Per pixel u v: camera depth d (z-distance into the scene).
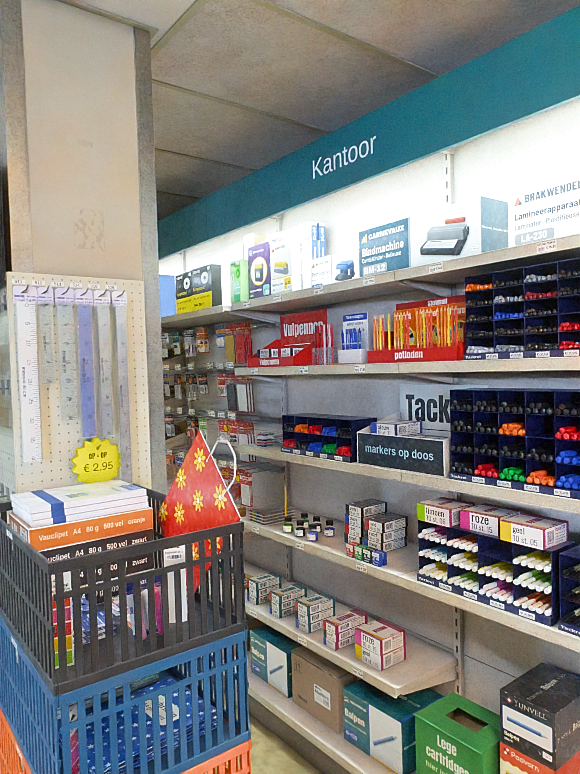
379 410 2.466
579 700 1.699
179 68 2.031
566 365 1.517
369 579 2.558
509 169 1.945
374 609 2.541
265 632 2.793
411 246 1.961
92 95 1.697
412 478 1.948
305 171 2.126
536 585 1.615
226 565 1.234
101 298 1.629
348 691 2.264
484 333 1.736
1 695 1.412
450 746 1.830
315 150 2.077
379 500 2.411
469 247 1.777
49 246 1.628
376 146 1.844
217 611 1.221
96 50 1.703
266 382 3.117
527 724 1.678
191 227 2.826
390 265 2.041
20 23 1.577
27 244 1.591
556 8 1.750
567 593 1.560
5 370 1.602
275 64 2.024
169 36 1.827
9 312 1.550
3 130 1.579
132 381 1.753
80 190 1.678
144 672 1.123
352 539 2.340
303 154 2.131
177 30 1.796
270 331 3.068
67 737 1.039
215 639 1.217
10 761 1.358
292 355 2.526
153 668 1.134
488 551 1.768
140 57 1.781
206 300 2.964
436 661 2.156
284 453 2.510
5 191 1.591
